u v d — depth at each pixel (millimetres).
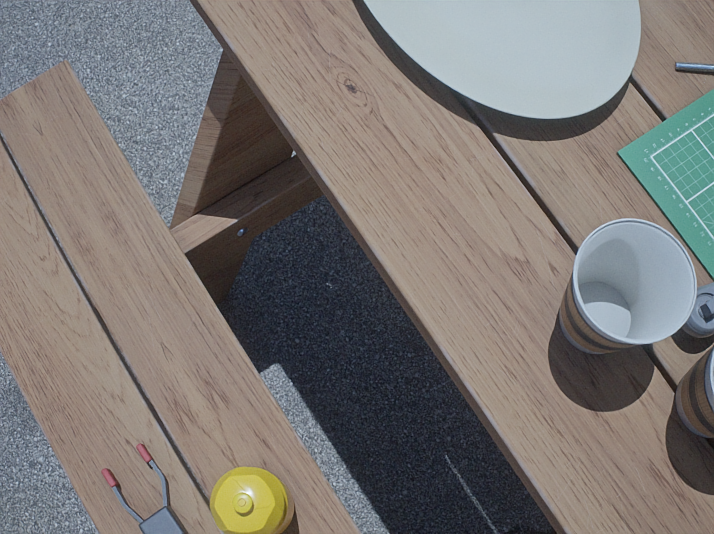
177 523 937
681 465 665
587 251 620
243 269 1491
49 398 1000
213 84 925
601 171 732
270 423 993
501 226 718
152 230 1056
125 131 1562
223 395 1002
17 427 1416
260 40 766
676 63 755
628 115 747
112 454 983
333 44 764
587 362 688
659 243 611
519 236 716
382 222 719
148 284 1037
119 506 967
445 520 1379
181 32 1618
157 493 971
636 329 672
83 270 1042
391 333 1461
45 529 1371
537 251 713
